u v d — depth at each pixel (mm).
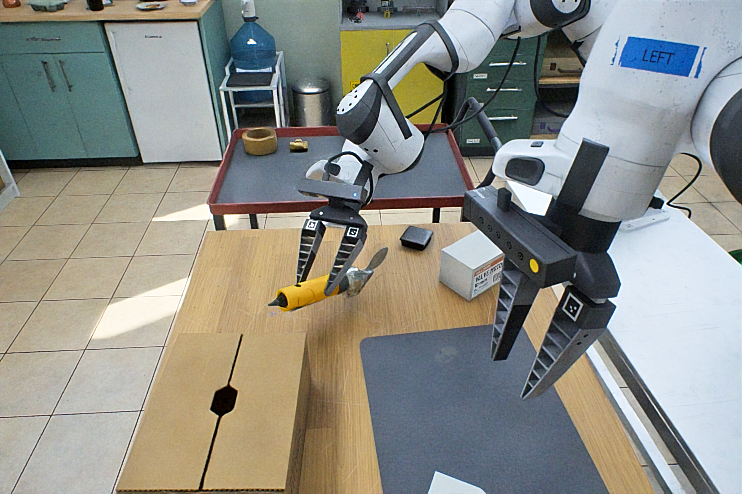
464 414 846
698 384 928
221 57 3212
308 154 1639
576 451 792
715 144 349
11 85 2926
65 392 1908
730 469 799
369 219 2808
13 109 3003
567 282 1198
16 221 2812
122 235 2702
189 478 643
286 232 1266
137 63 2912
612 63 391
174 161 3262
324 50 3487
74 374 1974
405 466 774
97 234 2710
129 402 1871
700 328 1038
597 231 445
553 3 960
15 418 1820
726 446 830
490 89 3038
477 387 889
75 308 2264
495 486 749
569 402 868
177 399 737
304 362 814
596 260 453
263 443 681
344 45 3106
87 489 1613
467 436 814
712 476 790
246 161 1604
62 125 3072
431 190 1458
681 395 909
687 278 1161
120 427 1789
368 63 3174
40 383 1941
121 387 1924
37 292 2350
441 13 3175
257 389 750
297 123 3509
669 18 364
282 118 3389
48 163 3276
